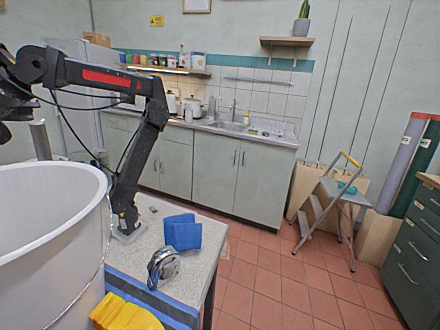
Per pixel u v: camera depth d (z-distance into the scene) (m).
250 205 1.690
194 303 0.407
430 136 1.211
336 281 1.355
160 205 0.717
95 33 1.938
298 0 1.586
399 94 1.527
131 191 0.509
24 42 1.761
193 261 0.504
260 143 1.504
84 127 2.040
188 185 1.871
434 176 1.081
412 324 1.027
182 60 1.871
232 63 1.907
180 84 2.167
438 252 0.951
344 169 1.818
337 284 1.334
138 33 2.174
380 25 1.454
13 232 0.348
